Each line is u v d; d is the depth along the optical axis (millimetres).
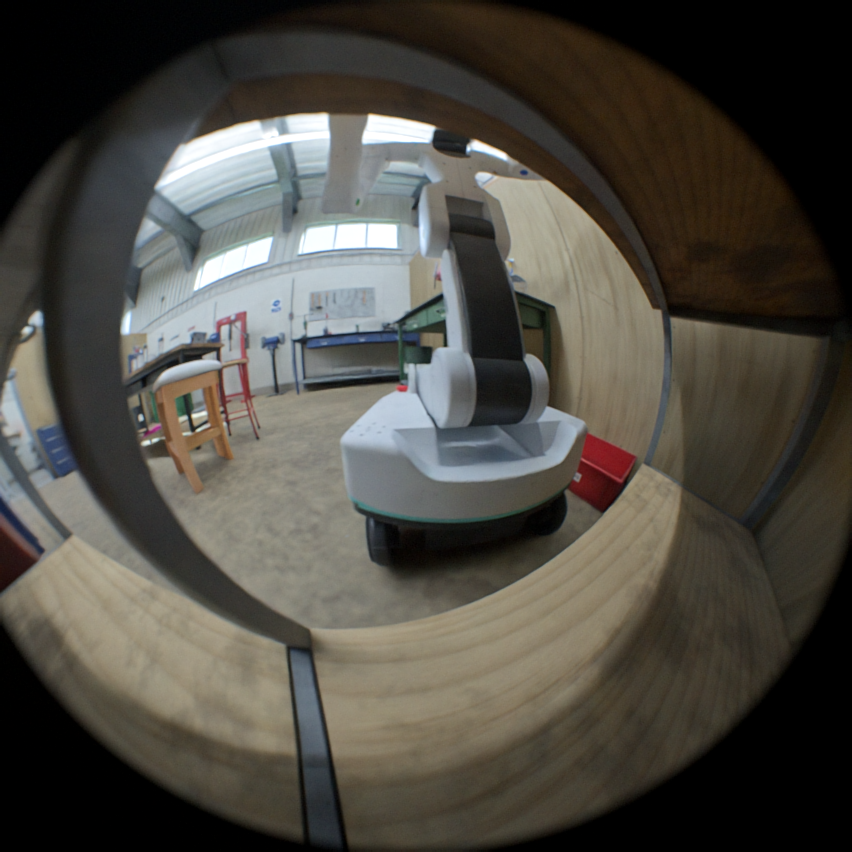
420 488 320
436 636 148
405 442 356
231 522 498
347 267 2901
